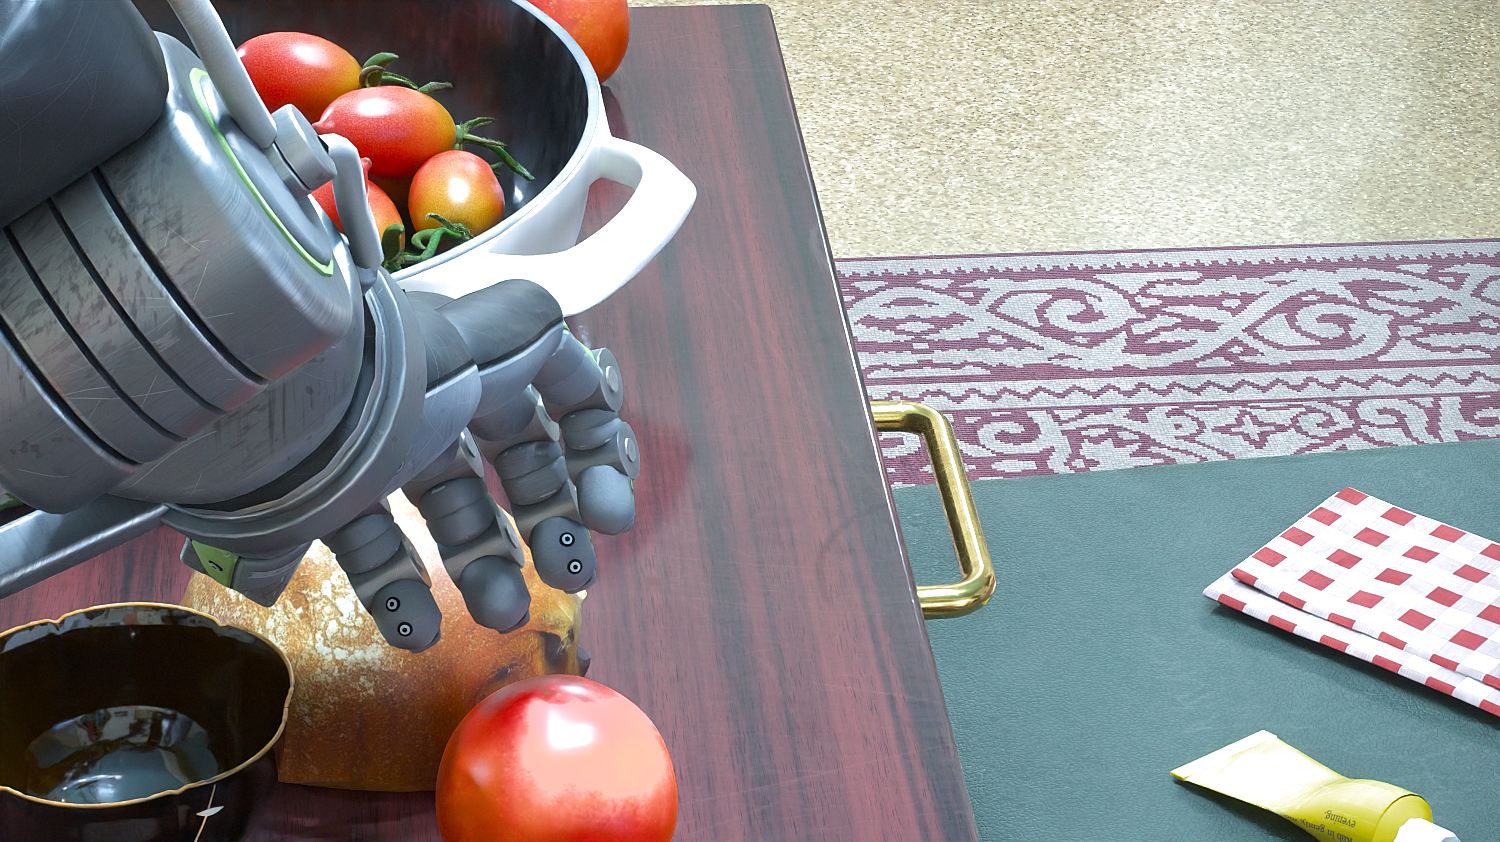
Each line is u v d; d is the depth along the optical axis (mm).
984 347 2352
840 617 964
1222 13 2857
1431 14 2860
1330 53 2791
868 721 921
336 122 1113
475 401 730
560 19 1224
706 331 1104
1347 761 1212
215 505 688
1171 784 1202
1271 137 2655
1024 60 2771
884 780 898
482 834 829
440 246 1101
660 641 952
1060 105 2700
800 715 923
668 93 1257
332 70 1148
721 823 882
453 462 840
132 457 628
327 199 1077
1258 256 2472
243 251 606
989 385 2307
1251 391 2305
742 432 1050
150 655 865
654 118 1239
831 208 2542
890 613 966
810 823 882
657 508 1012
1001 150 2629
